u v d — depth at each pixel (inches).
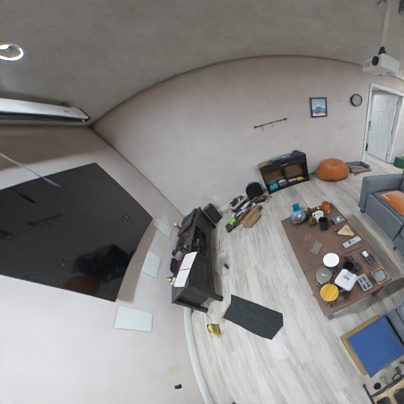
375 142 100.37
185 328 43.24
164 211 36.00
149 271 26.50
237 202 74.81
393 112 53.91
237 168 59.14
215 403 35.16
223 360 44.60
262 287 57.51
